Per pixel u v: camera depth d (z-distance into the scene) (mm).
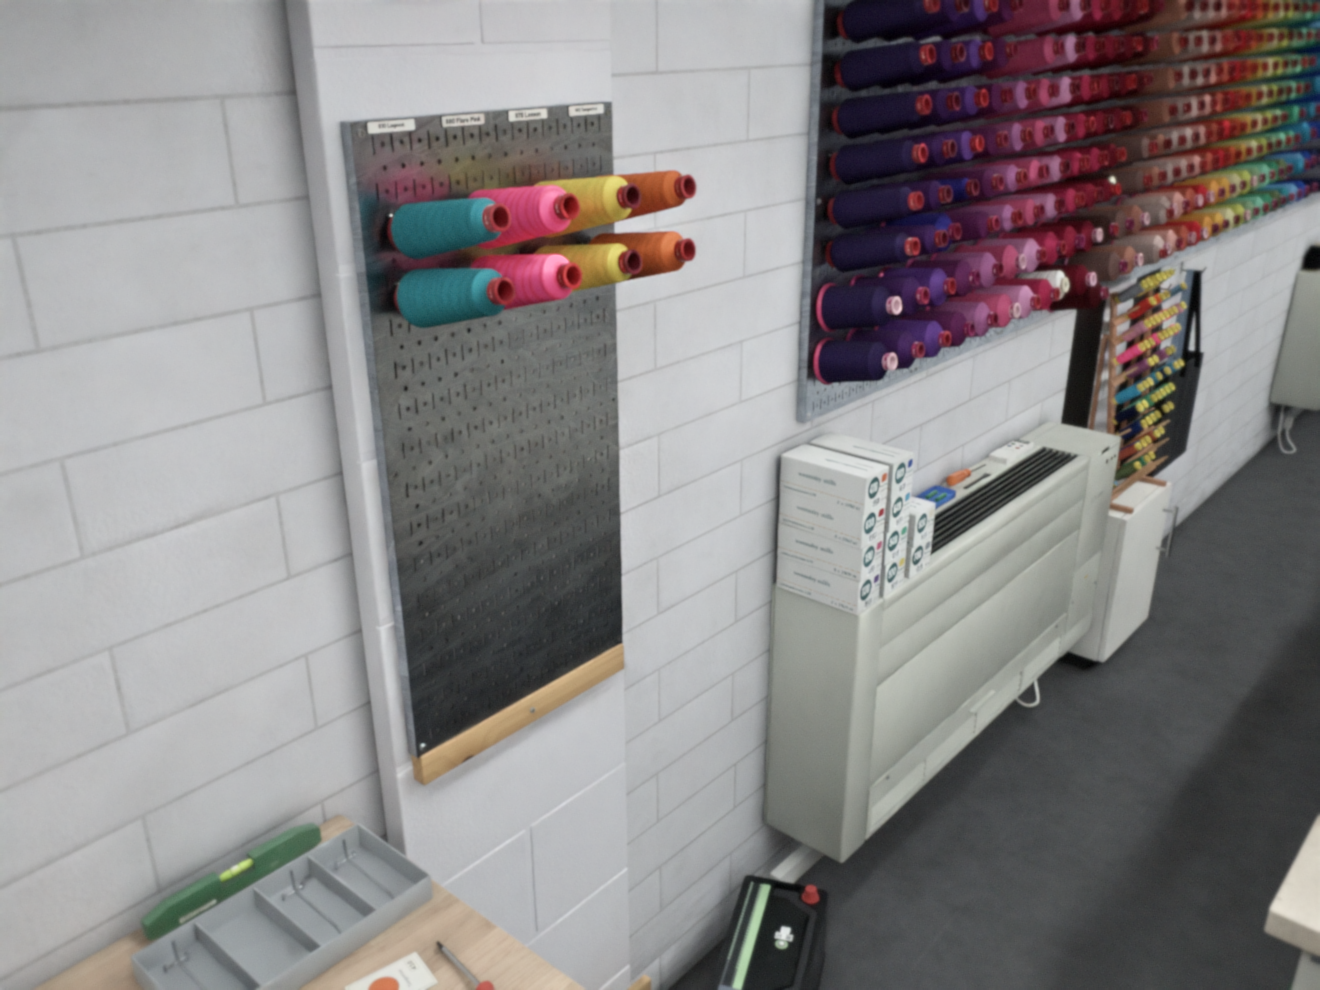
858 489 2024
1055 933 2467
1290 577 4026
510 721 1642
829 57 1904
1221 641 3617
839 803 2288
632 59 1590
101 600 1204
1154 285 3101
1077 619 3116
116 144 1099
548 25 1404
